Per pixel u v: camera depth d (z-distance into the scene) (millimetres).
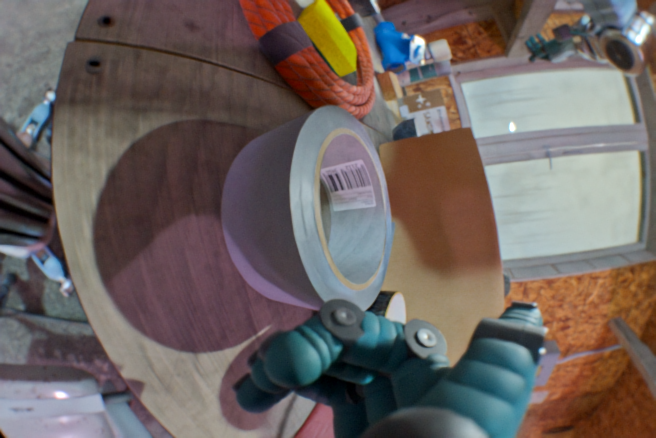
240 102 97
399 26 738
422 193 237
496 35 568
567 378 558
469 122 840
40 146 281
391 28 411
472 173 210
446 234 205
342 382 53
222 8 80
